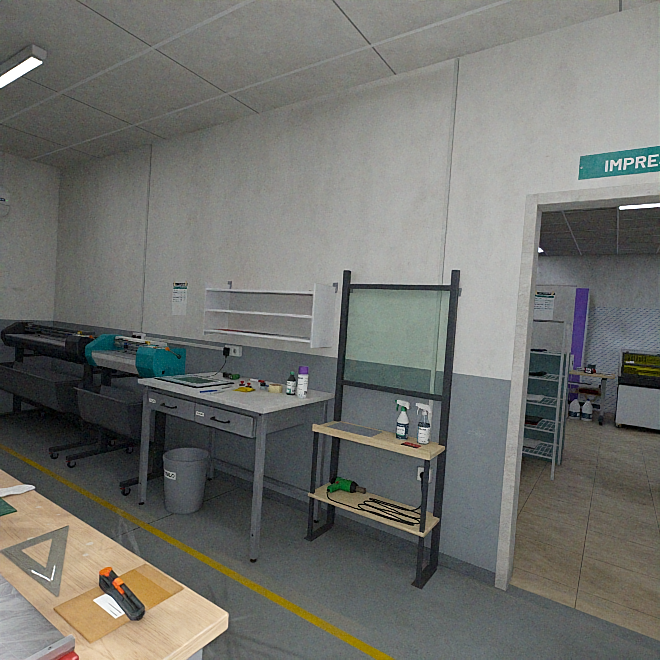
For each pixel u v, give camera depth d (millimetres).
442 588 2326
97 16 2388
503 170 2383
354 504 2609
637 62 2050
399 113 2738
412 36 2377
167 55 2715
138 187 4326
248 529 2815
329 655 1814
